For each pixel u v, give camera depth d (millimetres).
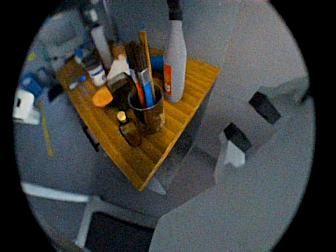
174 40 211
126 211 731
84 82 466
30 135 1471
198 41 435
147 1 429
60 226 772
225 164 58
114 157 252
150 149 258
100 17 703
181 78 279
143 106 246
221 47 389
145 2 438
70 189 991
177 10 173
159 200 939
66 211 862
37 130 1524
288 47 229
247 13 257
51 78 2435
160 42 566
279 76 303
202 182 998
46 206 862
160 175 859
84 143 1315
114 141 276
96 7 643
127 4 498
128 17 563
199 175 1036
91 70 365
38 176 1054
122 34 702
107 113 334
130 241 544
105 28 766
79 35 892
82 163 1162
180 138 1031
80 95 408
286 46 232
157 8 431
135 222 680
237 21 295
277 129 423
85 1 534
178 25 194
